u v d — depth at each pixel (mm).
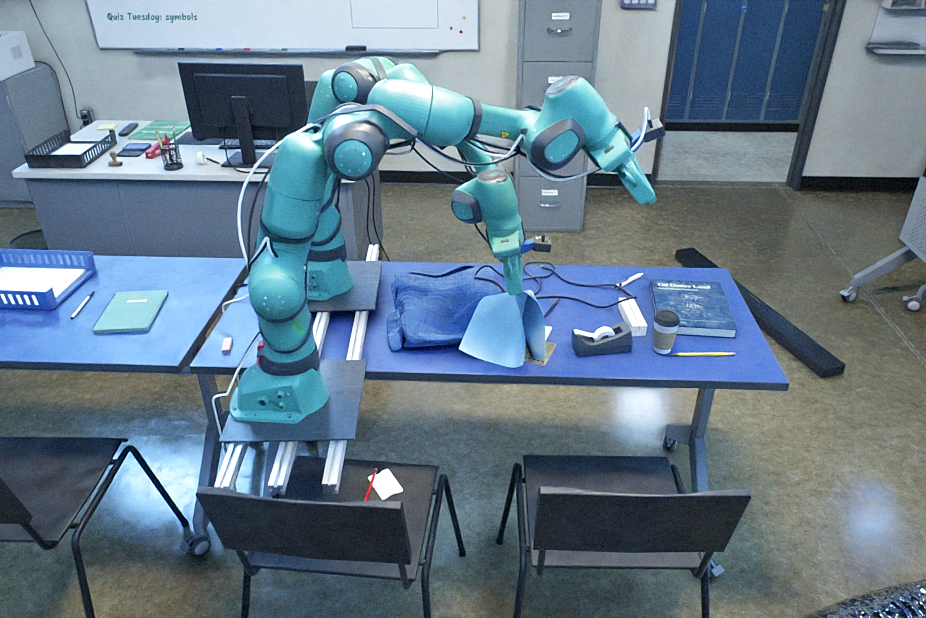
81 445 2025
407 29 4355
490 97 4557
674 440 2464
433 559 2228
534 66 3755
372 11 4312
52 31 4496
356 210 3187
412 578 1635
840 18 4189
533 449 2649
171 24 4419
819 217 4391
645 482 1892
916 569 2184
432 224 4343
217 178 3043
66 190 3147
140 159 3202
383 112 1294
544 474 1918
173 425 2778
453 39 4371
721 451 2632
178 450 2657
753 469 2552
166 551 2262
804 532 2309
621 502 1396
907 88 4384
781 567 2194
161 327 1997
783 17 5345
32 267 2299
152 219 3198
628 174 1384
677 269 2265
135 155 3226
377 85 1316
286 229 1389
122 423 2790
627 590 2127
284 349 1530
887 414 2804
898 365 3079
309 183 1353
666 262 3902
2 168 4433
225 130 3109
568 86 1350
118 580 2170
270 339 1522
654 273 2244
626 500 1390
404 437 2710
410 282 2109
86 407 2876
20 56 4333
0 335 1968
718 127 5824
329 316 2027
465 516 2376
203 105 3045
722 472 2541
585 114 1369
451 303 1980
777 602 2089
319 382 1629
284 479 1456
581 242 4119
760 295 3593
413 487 1882
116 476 2545
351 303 2030
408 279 2120
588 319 2017
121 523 2361
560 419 2792
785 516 2366
